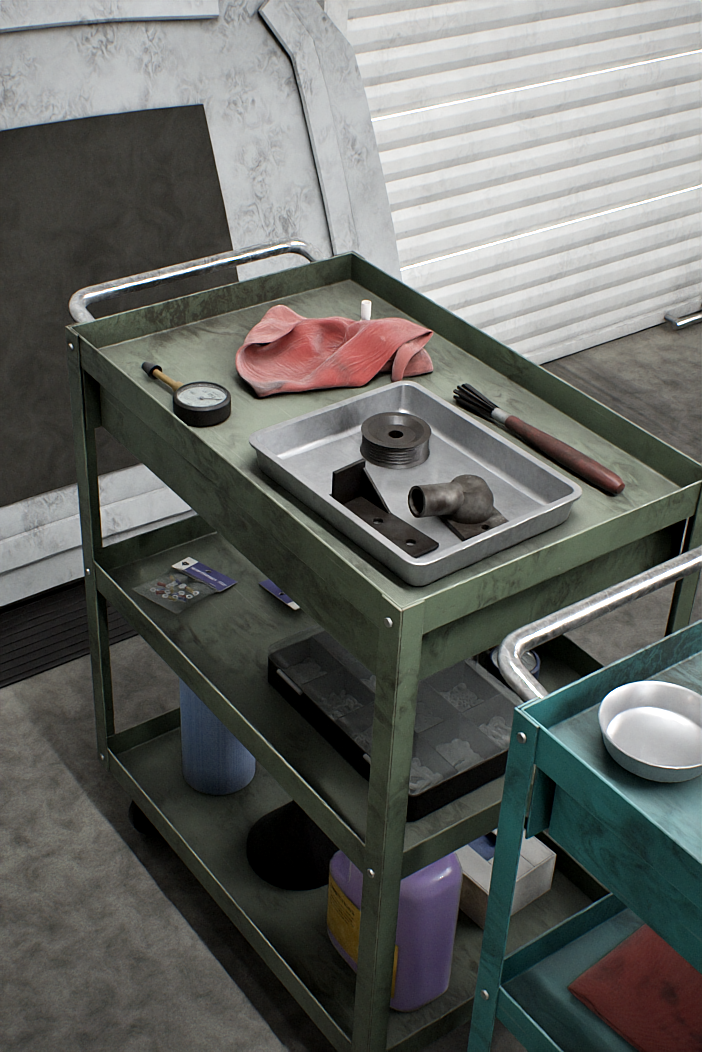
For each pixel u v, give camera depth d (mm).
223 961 2086
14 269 2533
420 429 1667
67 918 2138
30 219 2525
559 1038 1445
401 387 1731
